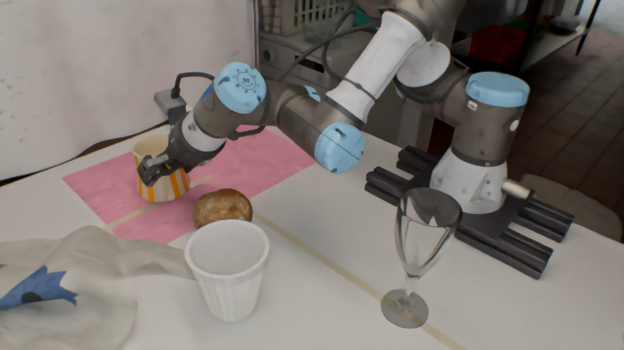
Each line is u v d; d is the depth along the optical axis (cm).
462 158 70.4
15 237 69.9
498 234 68.2
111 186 81.9
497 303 62.8
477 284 65.6
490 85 64.4
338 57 153.0
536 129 295.3
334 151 50.6
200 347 55.2
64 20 79.8
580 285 66.3
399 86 75.4
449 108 69.7
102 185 82.1
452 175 71.9
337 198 81.7
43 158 84.7
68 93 84.9
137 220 74.4
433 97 71.9
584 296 64.6
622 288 66.1
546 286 65.9
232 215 69.3
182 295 61.8
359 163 91.9
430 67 68.8
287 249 70.1
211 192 74.6
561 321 60.7
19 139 80.5
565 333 59.1
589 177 249.1
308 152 53.9
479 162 69.0
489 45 354.1
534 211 74.4
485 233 68.2
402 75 72.0
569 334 59.0
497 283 66.0
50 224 72.7
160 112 101.9
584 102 335.4
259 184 84.3
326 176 87.5
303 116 54.3
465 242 72.7
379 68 51.6
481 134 66.5
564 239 74.8
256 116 56.9
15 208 75.7
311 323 58.8
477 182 70.1
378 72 51.7
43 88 79.7
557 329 59.6
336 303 61.7
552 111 319.8
